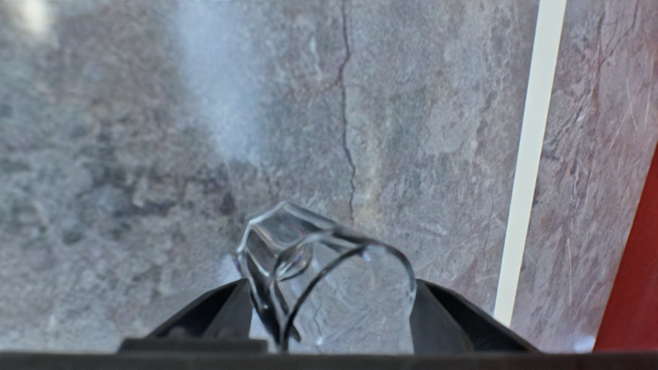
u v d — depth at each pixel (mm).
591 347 541
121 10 95
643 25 290
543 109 237
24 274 101
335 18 131
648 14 289
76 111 96
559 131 260
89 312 114
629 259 548
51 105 93
